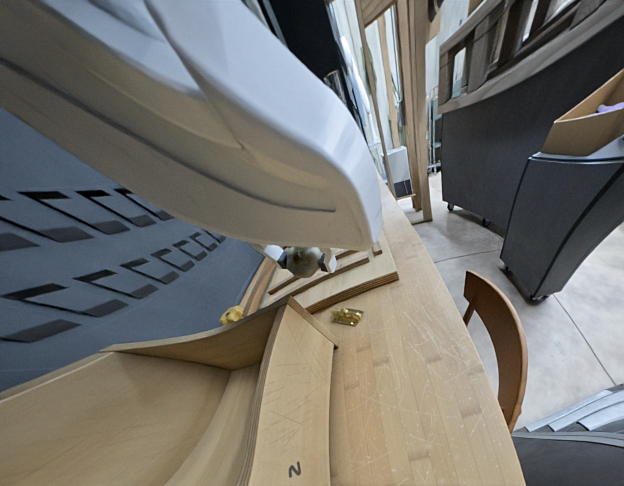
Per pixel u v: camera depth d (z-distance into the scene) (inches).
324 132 2.59
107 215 9.38
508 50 43.76
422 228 80.55
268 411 3.76
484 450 5.61
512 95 39.63
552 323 46.48
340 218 3.98
